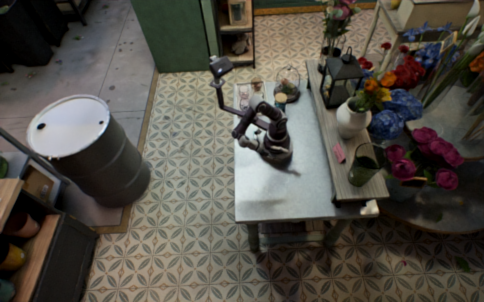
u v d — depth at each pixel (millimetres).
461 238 1882
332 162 1207
